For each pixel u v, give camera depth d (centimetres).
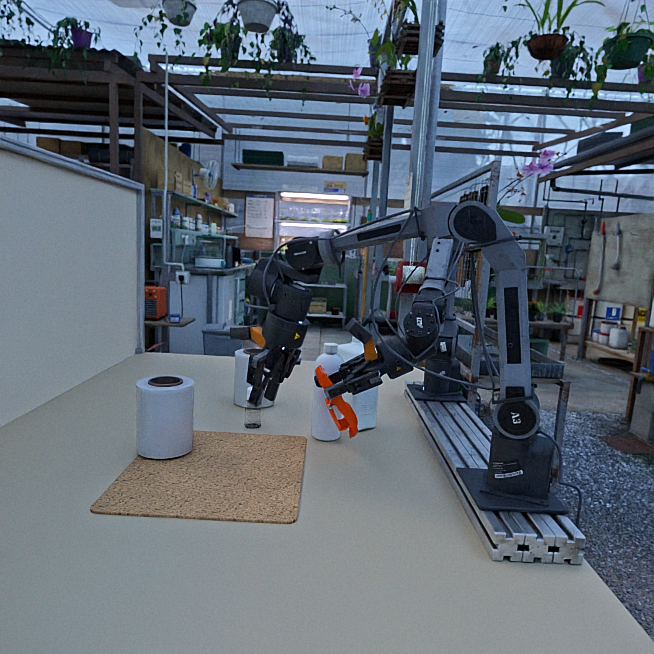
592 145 650.6
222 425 108.6
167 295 386.9
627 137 499.8
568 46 313.1
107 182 142.9
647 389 324.8
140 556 62.3
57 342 120.5
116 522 69.4
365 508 77.0
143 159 405.8
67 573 58.4
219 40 368.4
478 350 213.6
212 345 377.0
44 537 65.1
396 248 725.1
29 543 63.6
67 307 124.3
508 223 717.2
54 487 78.0
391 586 59.3
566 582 61.9
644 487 254.7
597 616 56.2
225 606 54.5
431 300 91.6
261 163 670.1
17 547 62.7
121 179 148.3
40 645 48.0
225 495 77.7
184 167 521.1
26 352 108.1
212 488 79.7
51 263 116.0
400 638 51.4
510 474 73.0
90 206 133.5
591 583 62.0
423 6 178.3
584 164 585.6
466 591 59.2
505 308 71.2
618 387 460.1
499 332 72.3
